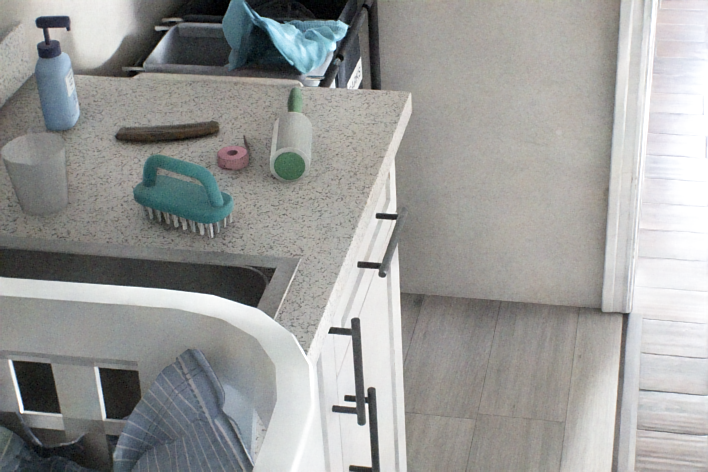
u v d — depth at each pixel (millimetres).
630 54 2658
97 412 986
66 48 2254
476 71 2763
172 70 2364
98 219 1715
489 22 2697
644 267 3152
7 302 959
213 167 1815
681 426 2671
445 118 2840
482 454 2632
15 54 2038
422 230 3010
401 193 2968
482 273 3040
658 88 3934
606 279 2958
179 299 941
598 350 2893
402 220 1893
